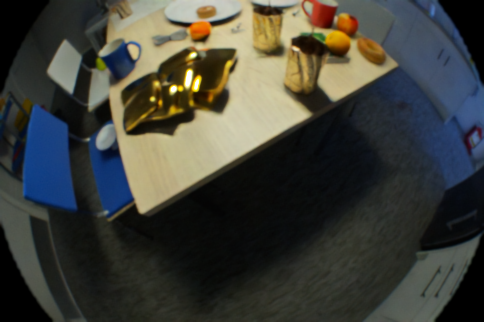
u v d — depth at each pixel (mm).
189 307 801
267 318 767
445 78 911
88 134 1272
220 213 891
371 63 416
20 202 637
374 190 1004
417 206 927
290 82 353
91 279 824
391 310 528
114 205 575
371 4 541
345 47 374
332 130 842
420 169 1027
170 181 309
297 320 748
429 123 1184
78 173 1135
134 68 431
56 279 669
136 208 1028
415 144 1108
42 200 291
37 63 1109
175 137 342
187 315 779
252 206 1015
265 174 1081
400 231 882
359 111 1231
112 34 573
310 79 320
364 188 1014
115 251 920
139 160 327
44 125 403
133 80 417
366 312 703
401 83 1369
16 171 637
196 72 350
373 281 785
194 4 580
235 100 368
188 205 1029
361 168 1064
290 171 1081
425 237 747
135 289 830
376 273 803
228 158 321
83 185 1095
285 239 938
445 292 225
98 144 594
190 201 1038
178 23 524
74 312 594
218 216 945
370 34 660
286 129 339
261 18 339
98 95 804
